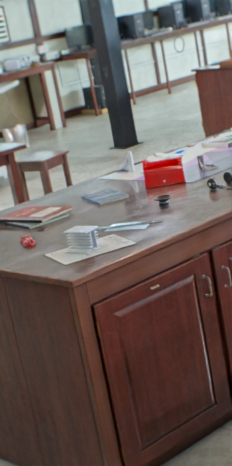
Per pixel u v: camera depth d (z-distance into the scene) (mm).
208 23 15115
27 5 13497
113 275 3559
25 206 4676
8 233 4215
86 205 4479
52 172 10315
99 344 3544
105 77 10836
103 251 3679
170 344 3783
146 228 3907
